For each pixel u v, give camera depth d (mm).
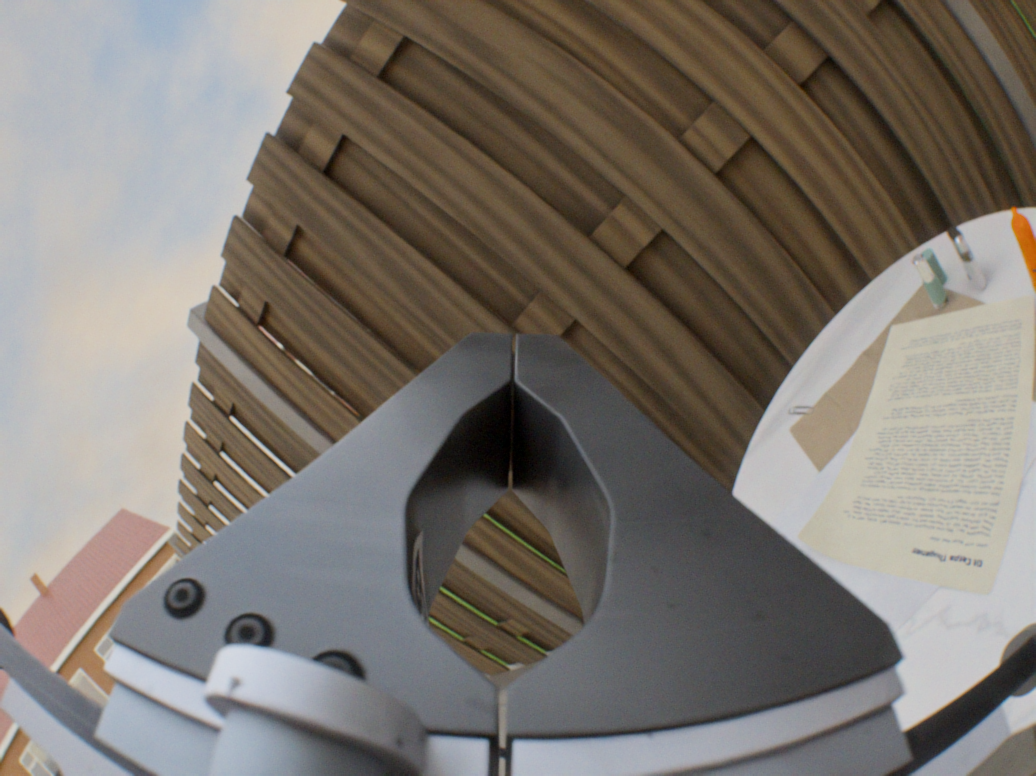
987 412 237
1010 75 335
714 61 615
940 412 292
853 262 731
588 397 75
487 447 79
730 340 884
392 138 827
